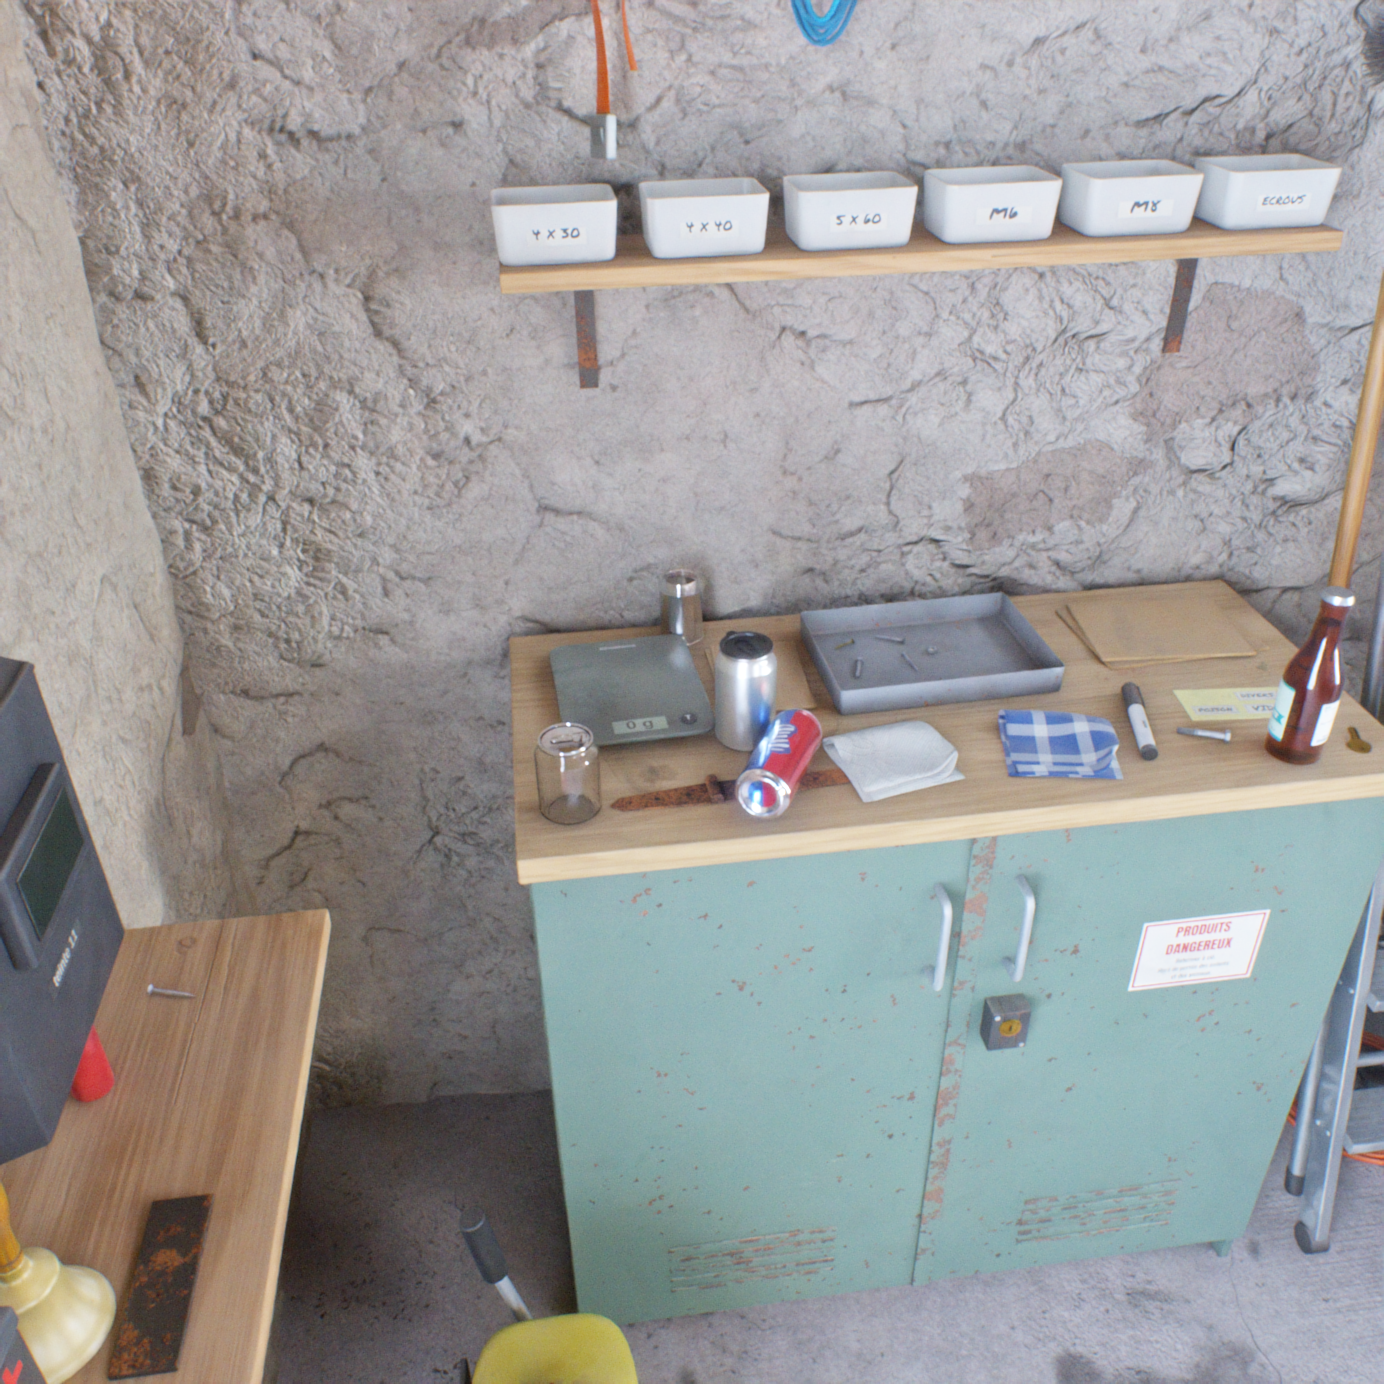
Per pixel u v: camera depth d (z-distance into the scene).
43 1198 0.843
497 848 1.823
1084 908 1.366
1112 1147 1.606
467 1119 2.047
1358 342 1.580
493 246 1.369
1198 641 1.530
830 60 1.311
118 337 1.360
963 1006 1.419
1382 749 1.344
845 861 1.281
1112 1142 1.600
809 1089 1.464
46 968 0.822
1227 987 1.469
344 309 1.382
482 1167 1.968
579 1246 1.565
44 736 0.852
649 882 1.260
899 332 1.483
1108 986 1.439
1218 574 1.730
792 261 1.263
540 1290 1.791
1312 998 1.501
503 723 1.706
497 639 1.626
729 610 1.648
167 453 1.443
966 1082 1.497
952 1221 1.645
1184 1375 1.673
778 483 1.569
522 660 1.535
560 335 1.430
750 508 1.576
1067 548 1.667
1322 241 1.328
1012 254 1.290
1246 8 1.340
